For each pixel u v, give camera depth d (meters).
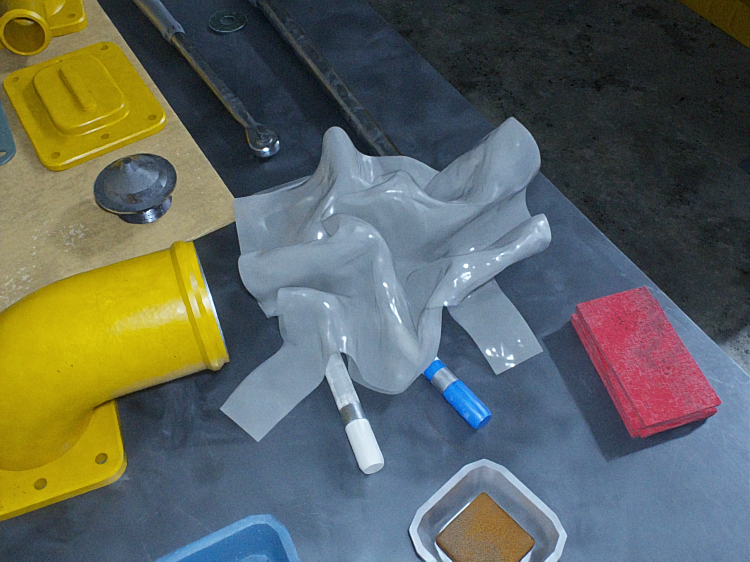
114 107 0.739
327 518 0.512
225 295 0.628
